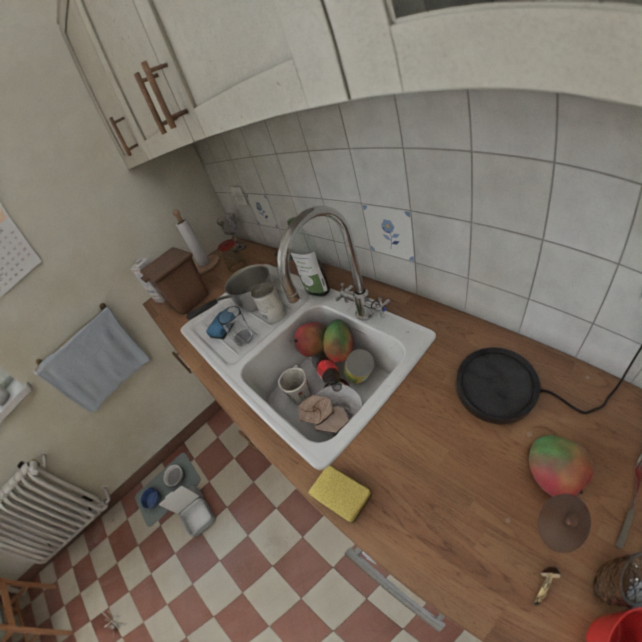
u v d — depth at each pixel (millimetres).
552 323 528
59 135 782
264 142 834
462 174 489
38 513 1029
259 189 1041
